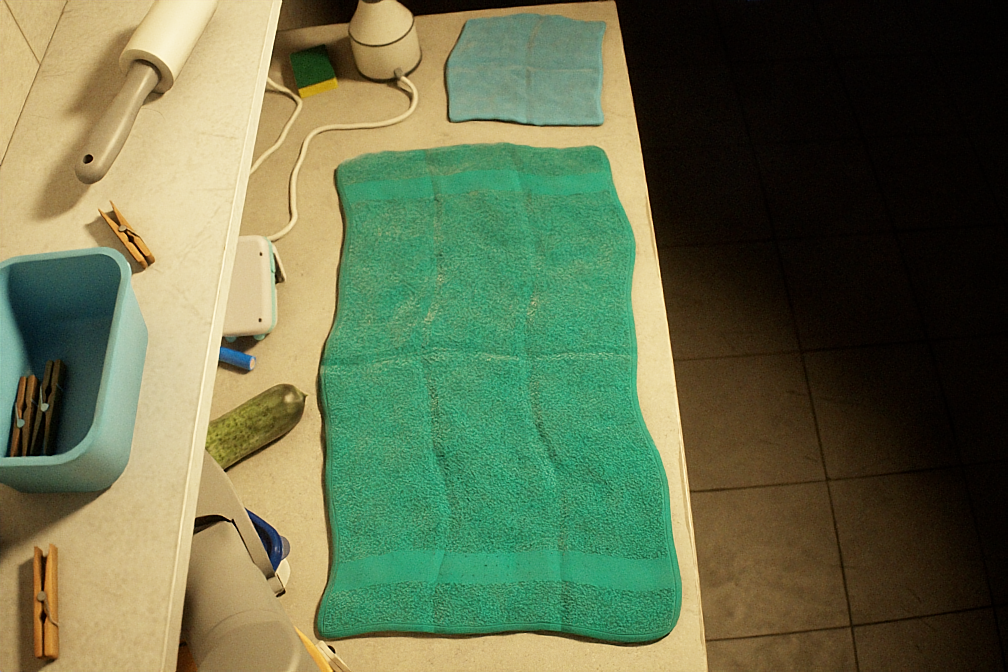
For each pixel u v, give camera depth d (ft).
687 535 3.056
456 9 9.231
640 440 3.259
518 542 3.113
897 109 7.769
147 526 1.848
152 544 1.823
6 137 2.589
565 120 4.204
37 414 1.985
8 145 2.599
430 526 3.183
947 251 6.860
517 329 3.601
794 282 6.901
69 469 1.754
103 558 1.816
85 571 1.802
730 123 7.906
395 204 4.037
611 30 4.544
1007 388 6.116
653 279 3.672
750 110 7.966
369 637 2.995
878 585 5.491
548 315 3.612
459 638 2.957
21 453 1.964
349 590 3.082
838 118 7.791
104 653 1.696
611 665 2.838
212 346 2.109
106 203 2.394
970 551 5.499
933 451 5.950
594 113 4.192
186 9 2.603
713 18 8.711
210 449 3.306
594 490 3.180
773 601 5.554
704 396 6.464
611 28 4.553
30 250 2.335
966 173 7.269
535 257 3.790
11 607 1.769
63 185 2.457
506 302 3.686
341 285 3.823
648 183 7.636
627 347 3.486
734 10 8.746
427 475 3.299
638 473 3.186
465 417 3.412
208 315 2.140
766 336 6.669
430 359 3.579
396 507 3.243
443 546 3.136
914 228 7.028
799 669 5.275
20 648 1.715
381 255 3.891
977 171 7.266
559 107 4.251
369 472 3.327
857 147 7.578
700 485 6.087
